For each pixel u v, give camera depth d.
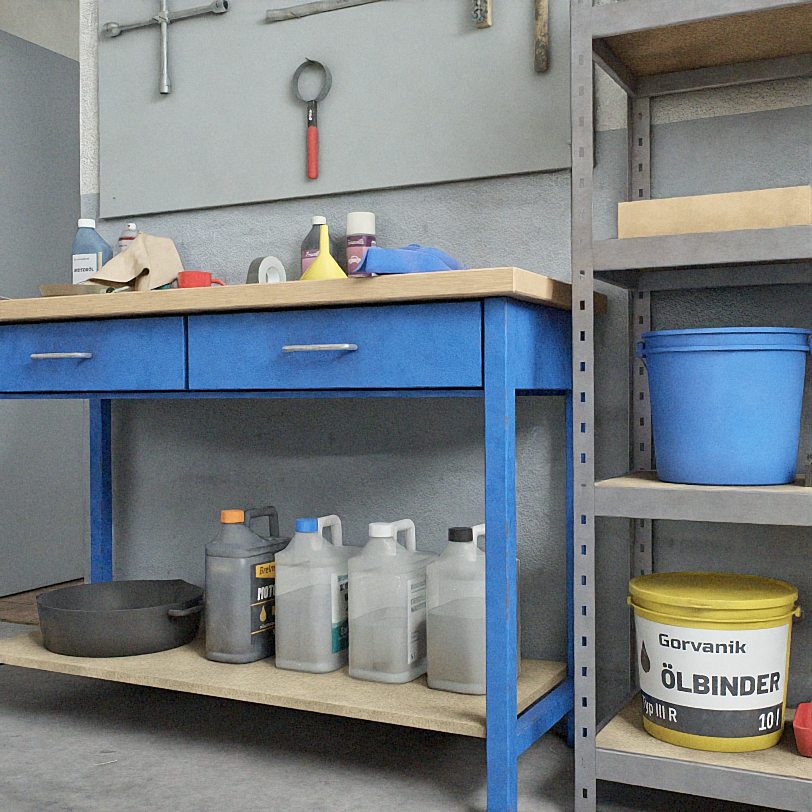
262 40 2.427
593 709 1.691
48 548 3.818
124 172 2.620
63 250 3.892
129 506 2.654
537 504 2.157
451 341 1.702
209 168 2.500
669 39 1.806
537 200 2.151
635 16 1.651
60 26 4.184
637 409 2.045
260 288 1.823
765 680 1.674
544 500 2.150
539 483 2.154
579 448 1.698
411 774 1.915
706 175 1.996
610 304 2.082
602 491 1.683
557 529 2.138
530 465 2.162
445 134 2.218
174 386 1.963
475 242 2.215
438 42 2.223
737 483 1.671
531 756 2.006
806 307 1.917
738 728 1.669
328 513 2.386
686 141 2.012
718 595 1.713
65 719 2.255
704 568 2.005
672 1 1.625
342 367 1.796
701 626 1.666
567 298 1.843
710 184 1.993
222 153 2.482
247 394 1.910
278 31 2.407
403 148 2.263
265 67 2.424
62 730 2.181
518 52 2.141
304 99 2.377
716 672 1.664
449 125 2.213
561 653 2.136
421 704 1.812
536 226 2.153
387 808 1.758
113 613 2.136
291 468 2.430
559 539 2.136
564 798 1.796
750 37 1.798
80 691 2.469
